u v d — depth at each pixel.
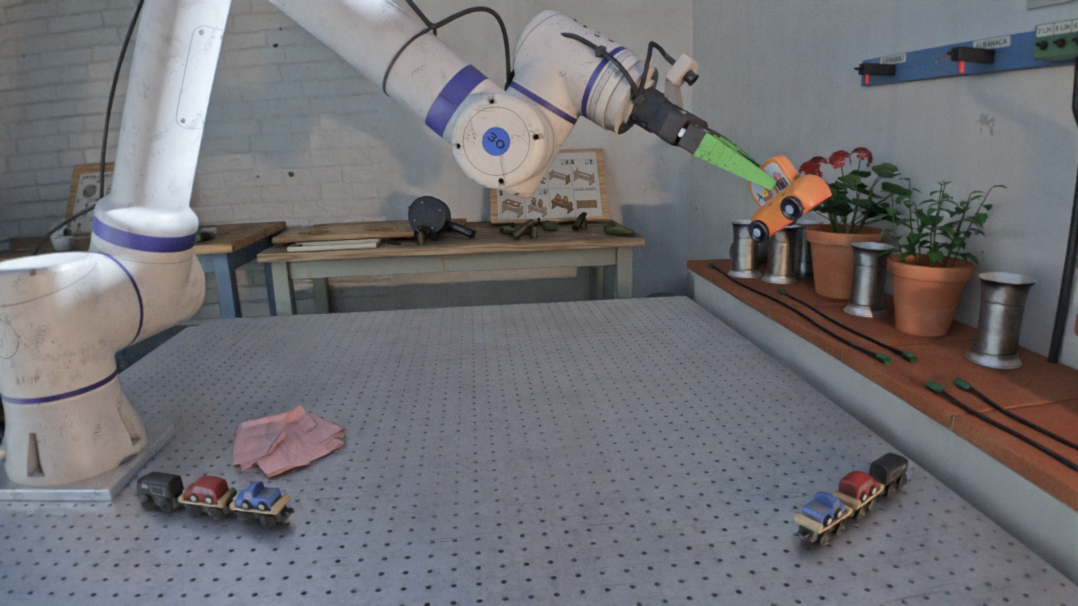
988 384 0.862
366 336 1.426
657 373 1.155
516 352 1.293
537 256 2.197
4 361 0.717
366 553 0.654
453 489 0.781
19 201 2.509
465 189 2.690
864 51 1.429
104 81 2.431
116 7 2.358
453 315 1.584
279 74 2.498
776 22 1.858
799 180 0.664
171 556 0.638
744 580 0.594
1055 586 0.535
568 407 1.019
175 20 0.798
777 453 0.842
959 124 1.138
